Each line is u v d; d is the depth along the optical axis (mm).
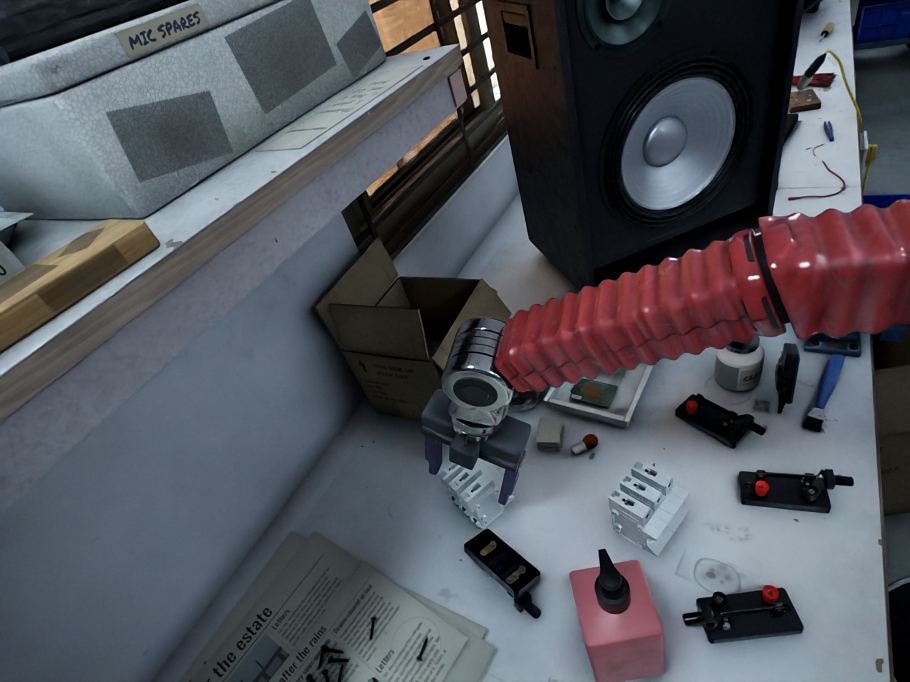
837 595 592
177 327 347
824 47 1798
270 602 761
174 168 408
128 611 683
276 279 822
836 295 342
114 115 366
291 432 891
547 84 810
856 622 569
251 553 840
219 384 757
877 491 665
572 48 749
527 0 761
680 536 686
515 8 804
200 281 357
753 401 812
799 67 1725
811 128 1403
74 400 299
